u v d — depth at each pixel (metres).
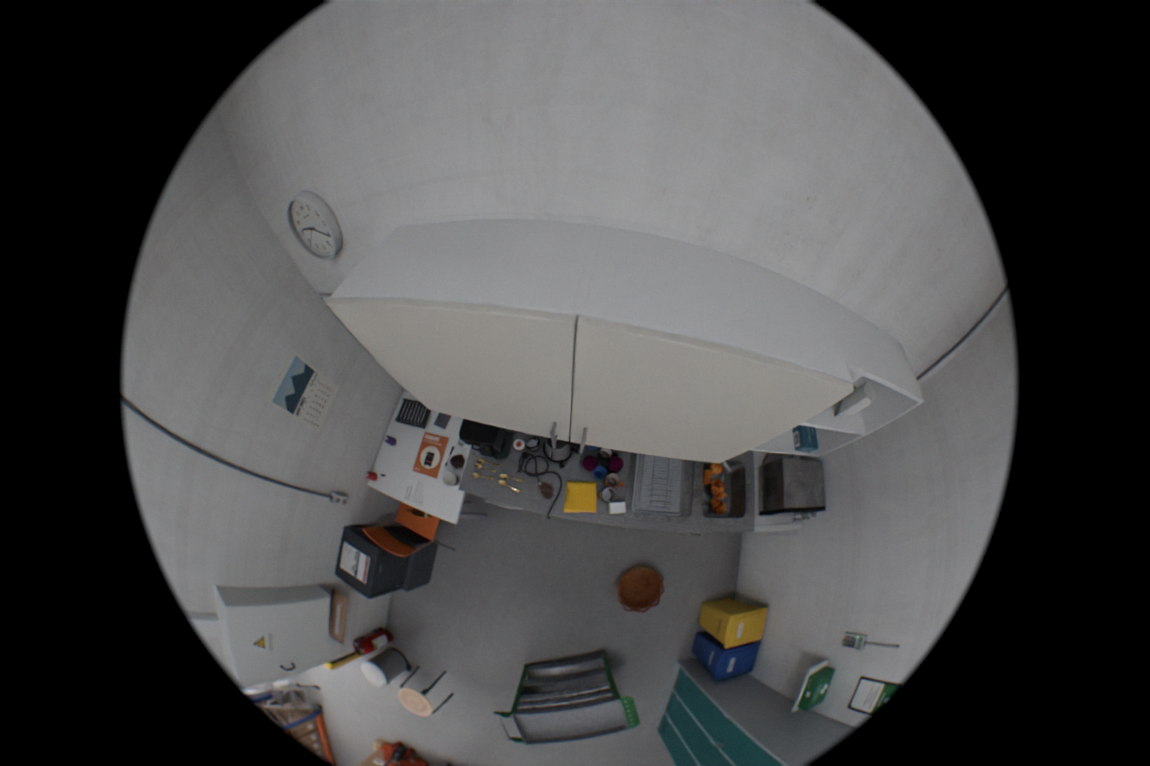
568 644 1.429
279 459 0.711
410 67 0.178
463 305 0.376
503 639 1.427
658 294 0.391
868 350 0.367
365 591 0.939
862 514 0.703
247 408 0.532
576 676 1.052
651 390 0.474
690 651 1.311
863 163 0.146
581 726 0.620
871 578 0.432
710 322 0.365
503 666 1.275
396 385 1.706
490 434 1.125
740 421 0.516
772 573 1.263
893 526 0.448
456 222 0.532
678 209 0.429
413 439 1.588
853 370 0.347
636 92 0.243
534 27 0.143
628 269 0.423
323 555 0.899
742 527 1.171
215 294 0.290
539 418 0.735
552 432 0.702
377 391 1.500
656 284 0.405
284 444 0.753
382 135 0.308
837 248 0.336
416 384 0.714
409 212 0.513
